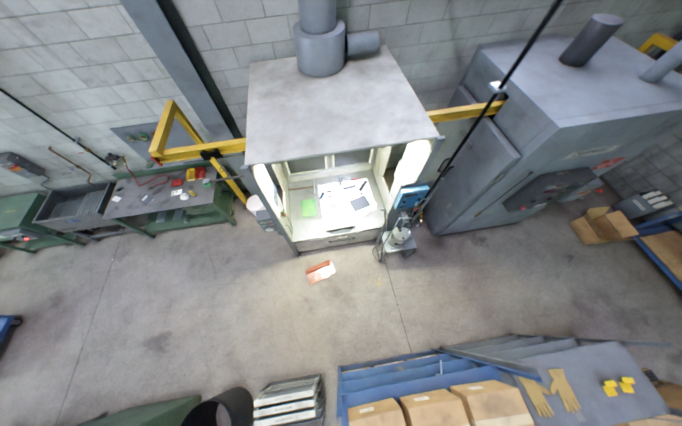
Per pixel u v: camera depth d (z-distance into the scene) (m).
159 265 3.587
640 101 1.705
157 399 2.720
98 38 1.953
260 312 3.162
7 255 3.806
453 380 1.664
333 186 3.466
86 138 2.777
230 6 1.906
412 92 1.896
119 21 1.877
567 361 1.705
